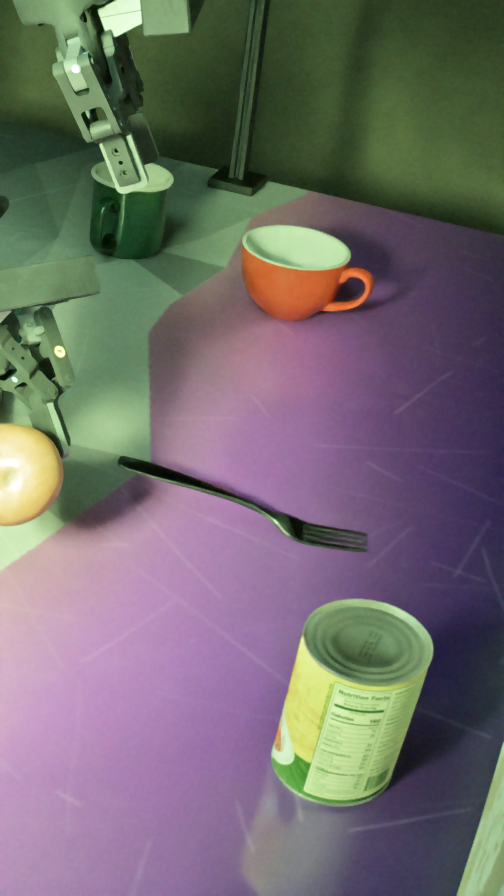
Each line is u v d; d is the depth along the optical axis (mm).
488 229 2599
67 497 981
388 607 713
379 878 627
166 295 1332
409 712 669
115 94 842
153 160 908
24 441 814
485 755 718
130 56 889
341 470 1033
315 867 637
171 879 630
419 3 2536
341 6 2613
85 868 636
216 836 661
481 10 2482
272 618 851
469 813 672
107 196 1379
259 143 2781
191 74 2808
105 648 816
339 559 917
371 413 1122
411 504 987
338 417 1114
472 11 2491
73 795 689
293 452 1057
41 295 816
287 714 698
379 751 668
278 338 1253
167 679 789
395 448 1067
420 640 685
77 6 824
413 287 1382
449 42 2530
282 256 1340
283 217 1555
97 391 1138
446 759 717
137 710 761
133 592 874
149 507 973
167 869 637
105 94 815
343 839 657
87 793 691
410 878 626
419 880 624
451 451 1064
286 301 1254
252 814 677
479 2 2479
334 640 686
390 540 940
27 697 768
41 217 1510
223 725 749
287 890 621
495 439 1084
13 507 803
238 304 1321
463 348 1249
